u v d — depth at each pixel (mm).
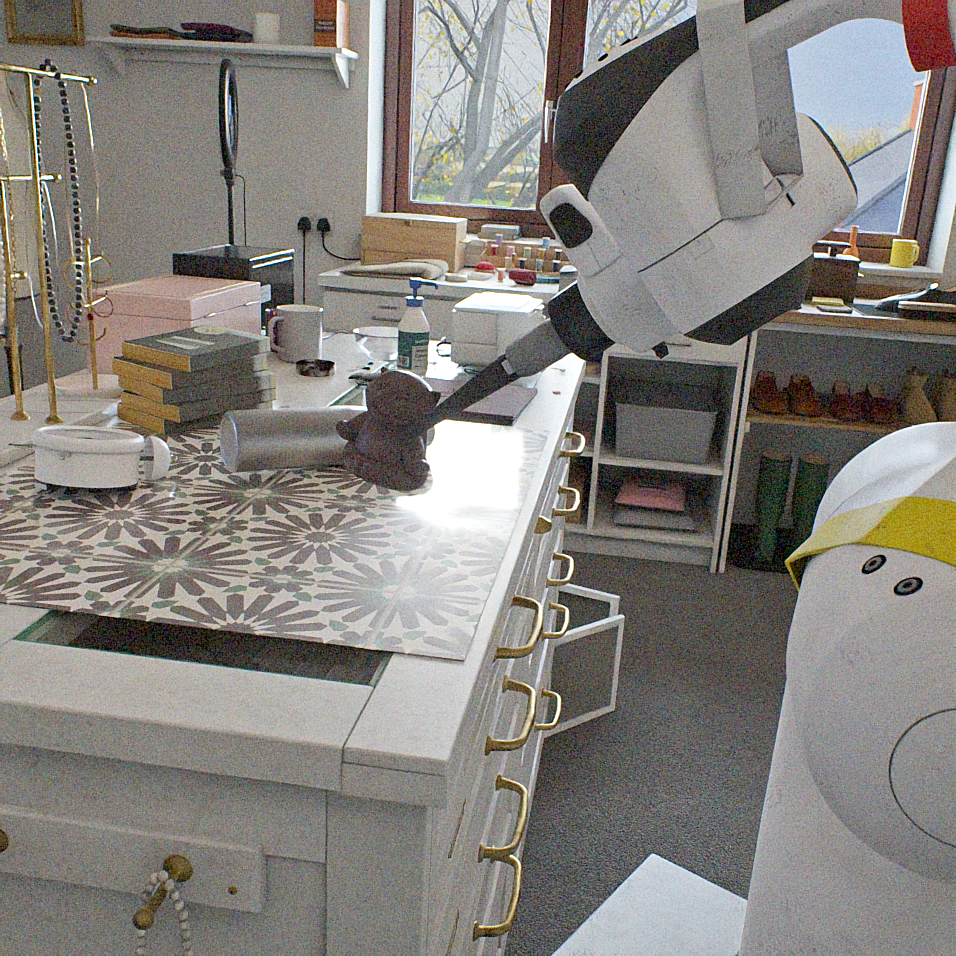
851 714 279
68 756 700
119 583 860
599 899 1855
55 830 711
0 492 1059
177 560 914
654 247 574
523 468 1254
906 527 304
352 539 989
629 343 699
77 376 1531
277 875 713
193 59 3680
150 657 746
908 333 3093
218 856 696
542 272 3591
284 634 788
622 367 3772
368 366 1804
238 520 1021
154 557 918
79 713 669
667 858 1977
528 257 3632
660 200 558
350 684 723
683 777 2245
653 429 3332
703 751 2351
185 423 1322
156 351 1305
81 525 983
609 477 3907
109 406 1361
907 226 3716
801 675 304
